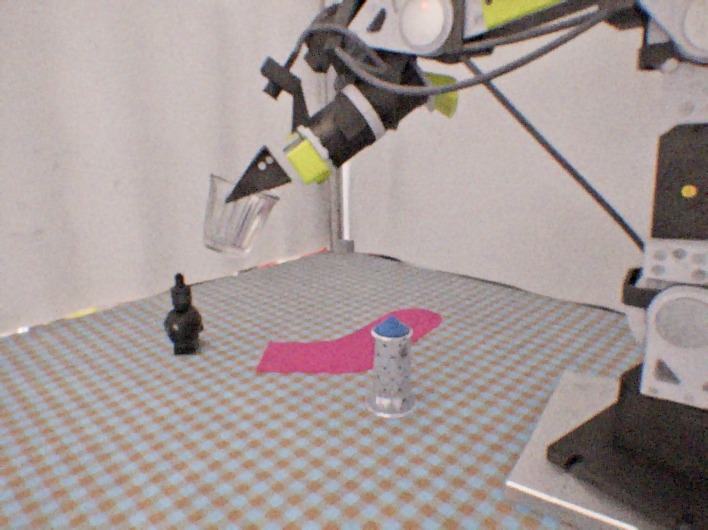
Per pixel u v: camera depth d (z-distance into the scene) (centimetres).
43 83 71.7
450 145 90.9
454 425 50.3
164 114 84.2
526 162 82.9
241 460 45.7
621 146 73.0
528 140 81.9
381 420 51.2
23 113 69.9
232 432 49.7
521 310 78.7
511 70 34.7
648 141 70.3
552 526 38.0
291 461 45.4
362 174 107.2
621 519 36.3
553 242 81.6
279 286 91.3
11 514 40.0
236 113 93.9
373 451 46.6
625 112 71.7
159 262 87.9
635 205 73.2
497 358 63.6
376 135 48.0
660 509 35.9
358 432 49.4
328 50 45.5
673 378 40.1
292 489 42.1
